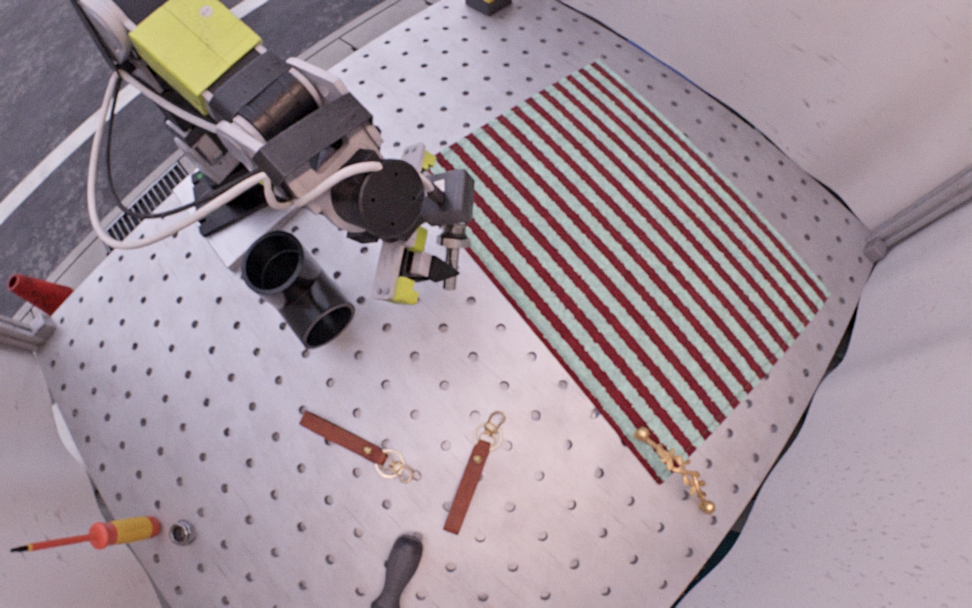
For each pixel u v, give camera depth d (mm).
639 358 537
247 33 269
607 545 464
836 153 580
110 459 478
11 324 478
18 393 444
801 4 466
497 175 624
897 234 548
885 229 562
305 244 588
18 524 326
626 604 439
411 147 435
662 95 692
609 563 456
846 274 584
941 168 453
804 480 415
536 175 625
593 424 512
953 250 403
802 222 613
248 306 557
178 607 420
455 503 462
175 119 390
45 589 295
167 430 496
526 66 706
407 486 486
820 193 635
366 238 378
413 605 438
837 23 449
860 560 275
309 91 288
